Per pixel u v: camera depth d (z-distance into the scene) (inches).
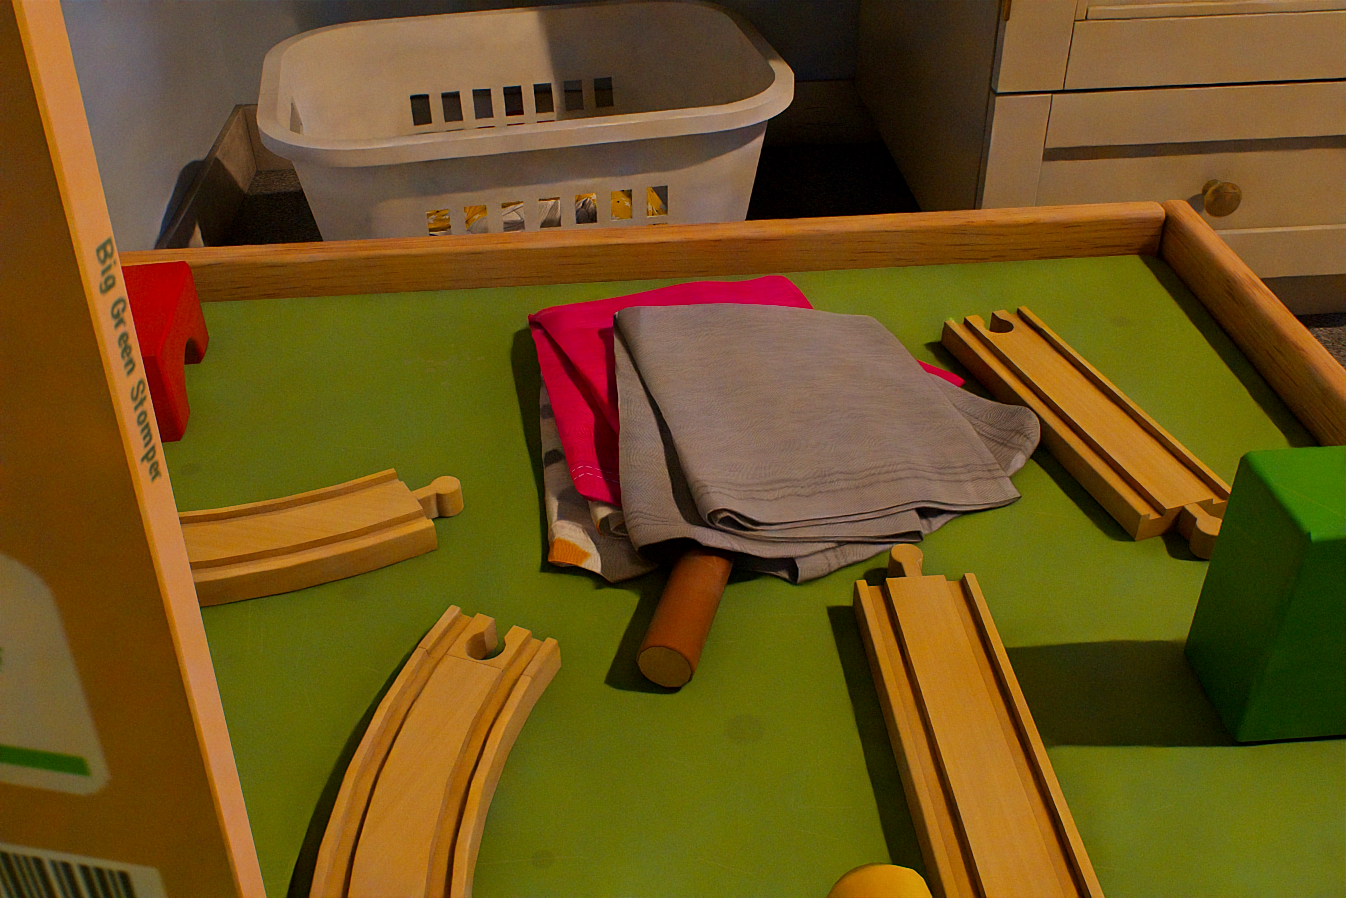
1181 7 43.32
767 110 45.91
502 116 56.46
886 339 21.36
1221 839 13.77
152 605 9.03
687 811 14.19
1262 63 44.60
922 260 24.64
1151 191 47.48
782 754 14.83
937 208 52.74
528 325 22.98
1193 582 17.12
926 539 17.94
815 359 20.25
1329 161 47.33
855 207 63.12
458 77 55.34
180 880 10.94
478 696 15.01
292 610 16.97
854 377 19.99
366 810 13.84
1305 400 20.06
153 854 10.78
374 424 20.50
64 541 8.80
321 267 23.76
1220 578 14.86
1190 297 23.42
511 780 14.59
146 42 53.34
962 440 19.31
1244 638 14.37
